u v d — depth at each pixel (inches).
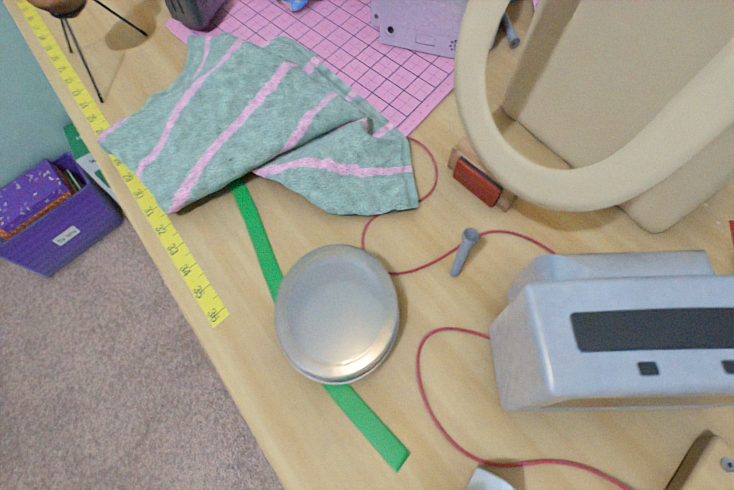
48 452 43.48
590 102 11.64
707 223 12.32
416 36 15.77
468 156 12.72
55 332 49.68
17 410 45.66
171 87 16.09
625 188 7.24
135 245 54.77
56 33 18.44
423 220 12.90
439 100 15.10
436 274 12.03
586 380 7.42
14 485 42.20
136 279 52.41
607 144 11.87
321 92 14.16
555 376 7.54
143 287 51.83
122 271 53.06
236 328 11.60
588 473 9.52
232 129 13.29
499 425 10.09
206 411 44.52
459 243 12.46
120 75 16.88
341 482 9.70
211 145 12.99
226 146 12.94
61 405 45.65
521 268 11.97
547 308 8.12
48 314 50.83
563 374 7.53
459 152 12.82
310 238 12.82
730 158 9.27
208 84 13.62
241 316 11.76
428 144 14.31
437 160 13.96
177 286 12.31
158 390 45.83
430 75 15.73
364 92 15.50
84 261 54.06
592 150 12.40
